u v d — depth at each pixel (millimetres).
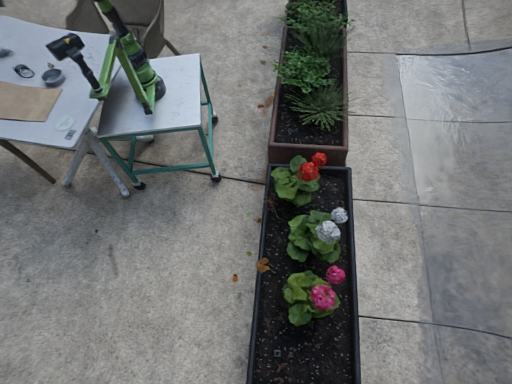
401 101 2146
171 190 2029
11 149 1827
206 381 1507
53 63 1559
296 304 1103
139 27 2135
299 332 1200
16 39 1647
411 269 1614
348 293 1251
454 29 2443
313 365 1142
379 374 1405
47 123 1368
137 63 1447
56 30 1680
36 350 1629
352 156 1965
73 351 1611
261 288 1294
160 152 2181
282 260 1330
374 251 1673
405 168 1897
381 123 2070
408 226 1724
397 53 2379
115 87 1698
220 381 1503
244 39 2689
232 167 2081
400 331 1482
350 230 1335
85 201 2035
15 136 1344
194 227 1894
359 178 1887
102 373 1553
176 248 1838
